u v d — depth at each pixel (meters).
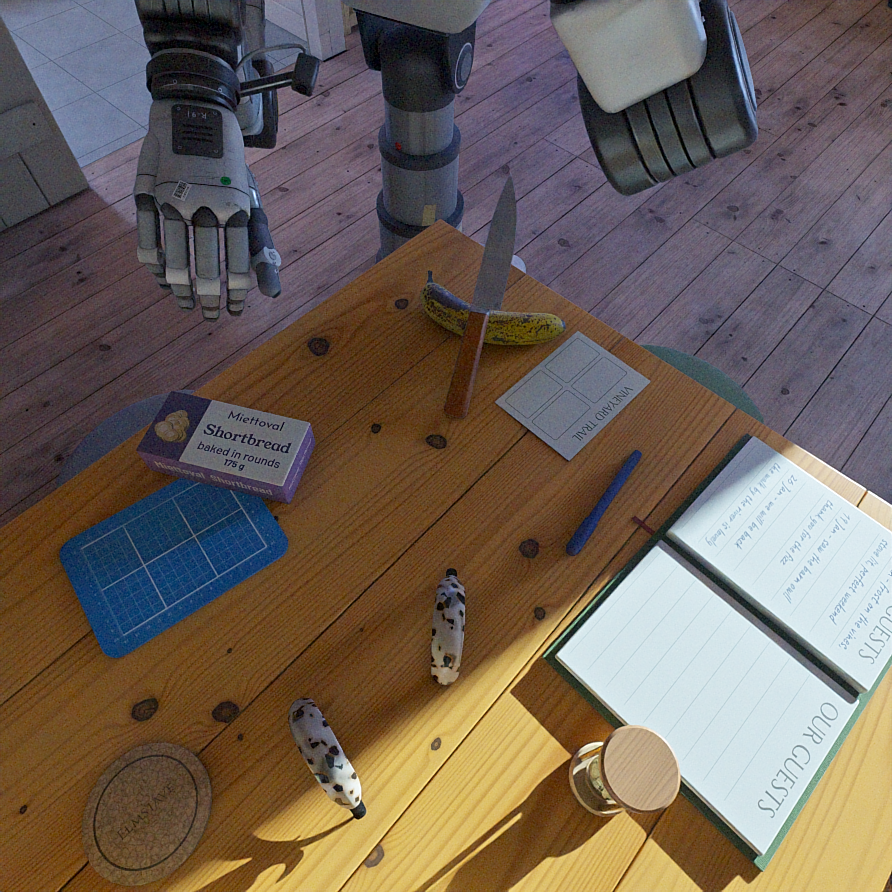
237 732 0.517
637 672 0.539
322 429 0.671
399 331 0.744
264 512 0.616
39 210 1.927
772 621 0.570
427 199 0.950
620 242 1.937
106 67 2.370
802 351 1.727
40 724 0.516
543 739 0.519
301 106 2.270
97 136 2.149
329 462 0.650
